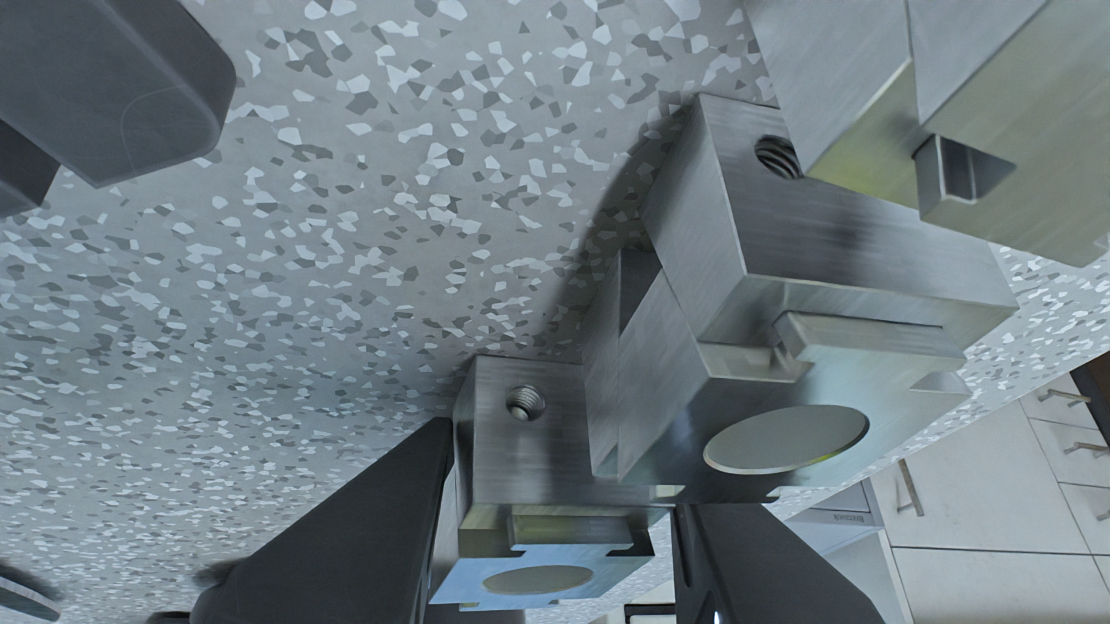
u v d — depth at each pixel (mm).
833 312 85
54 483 167
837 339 81
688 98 95
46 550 201
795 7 70
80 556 208
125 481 170
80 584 229
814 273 80
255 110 88
